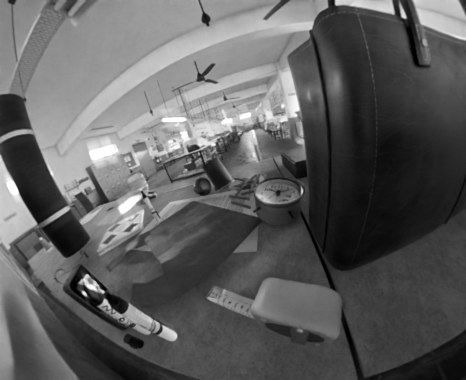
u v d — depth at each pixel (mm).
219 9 1365
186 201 587
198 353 119
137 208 705
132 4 807
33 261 434
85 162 4232
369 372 52
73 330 613
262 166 712
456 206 99
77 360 271
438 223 112
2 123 166
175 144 15847
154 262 298
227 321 155
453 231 101
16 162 231
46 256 457
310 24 1510
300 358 92
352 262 145
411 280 101
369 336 81
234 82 4593
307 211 315
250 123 19416
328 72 89
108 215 768
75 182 3687
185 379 413
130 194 5210
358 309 112
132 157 6809
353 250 137
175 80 3563
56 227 358
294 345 107
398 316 80
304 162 446
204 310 176
